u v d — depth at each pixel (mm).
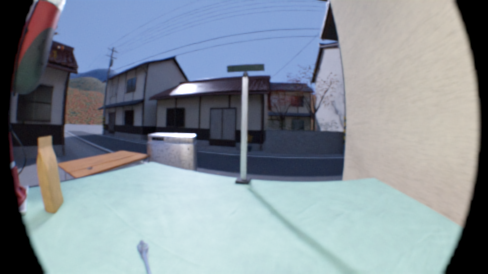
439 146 177
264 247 235
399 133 463
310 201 411
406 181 369
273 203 419
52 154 128
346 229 240
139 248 171
